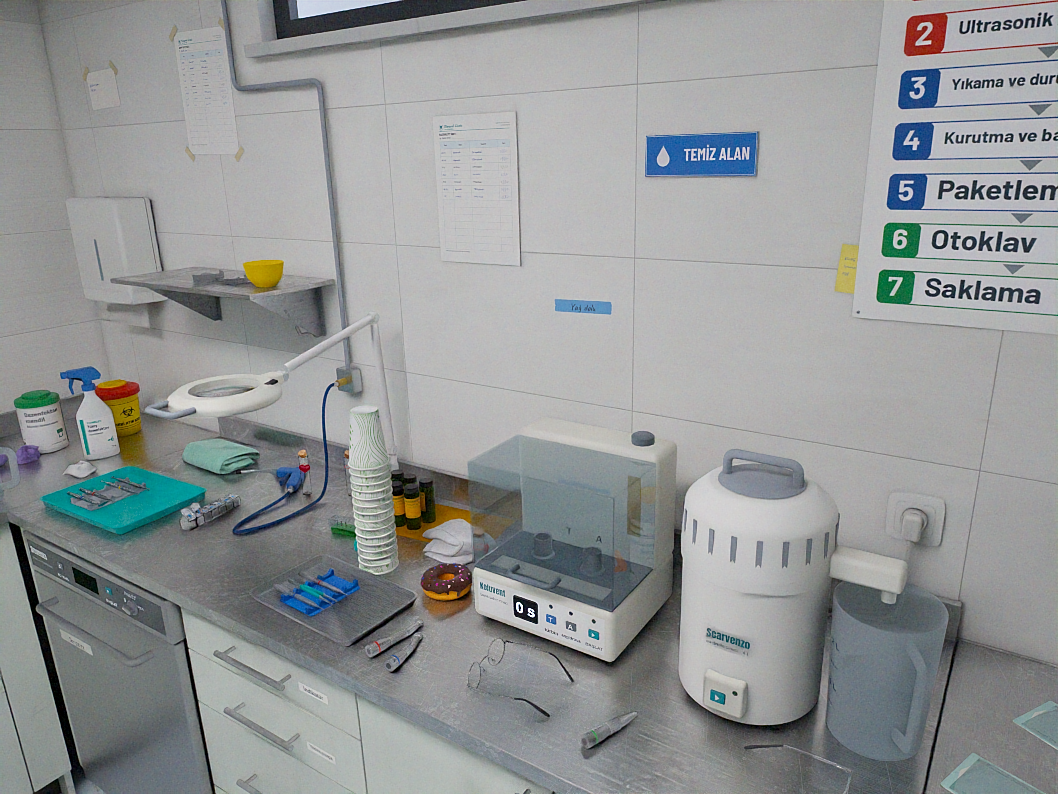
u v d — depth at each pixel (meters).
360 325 1.702
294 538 1.677
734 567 1.015
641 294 1.435
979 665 1.210
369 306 1.843
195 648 1.557
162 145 2.125
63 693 2.051
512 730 1.099
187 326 2.292
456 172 1.589
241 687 1.494
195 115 2.010
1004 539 1.200
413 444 1.886
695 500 1.070
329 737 1.363
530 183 1.504
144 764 1.808
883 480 1.279
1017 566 1.200
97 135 2.287
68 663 1.906
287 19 1.803
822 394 1.297
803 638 1.044
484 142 1.532
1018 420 1.146
